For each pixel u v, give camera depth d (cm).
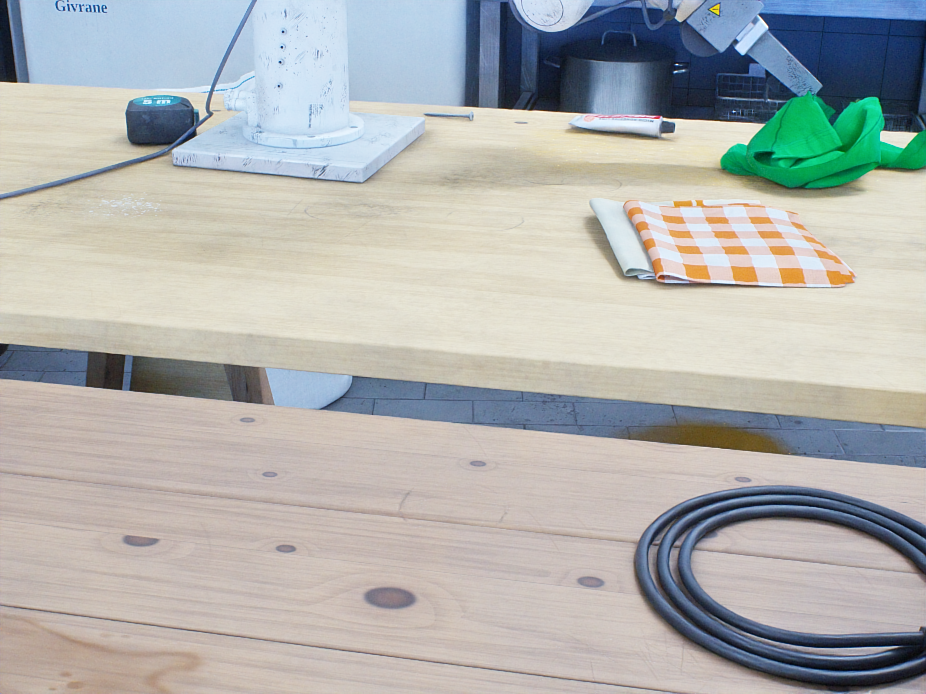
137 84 267.7
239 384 160.5
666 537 71.0
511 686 60.3
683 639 63.7
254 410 85.9
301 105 127.6
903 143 139.0
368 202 117.8
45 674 60.6
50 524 72.7
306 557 70.0
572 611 65.7
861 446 243.9
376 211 115.4
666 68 267.8
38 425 83.6
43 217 113.0
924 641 61.6
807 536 72.4
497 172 127.1
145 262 103.0
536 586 67.7
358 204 117.3
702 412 256.2
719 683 60.6
